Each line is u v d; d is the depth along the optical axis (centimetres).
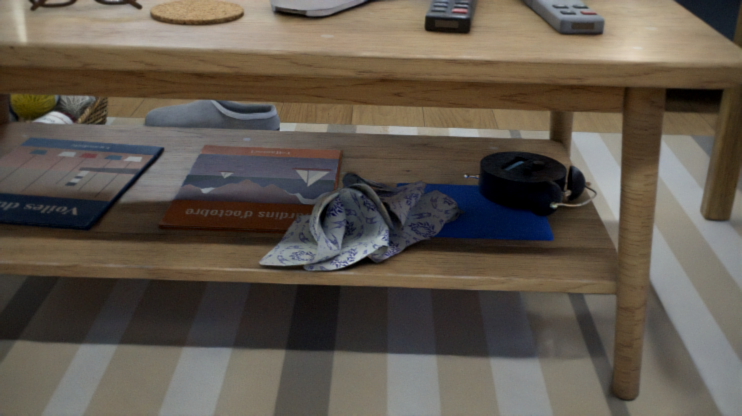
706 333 120.1
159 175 126.3
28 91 94.3
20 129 141.7
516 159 124.0
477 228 112.8
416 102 94.0
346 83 93.3
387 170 130.3
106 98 184.8
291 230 109.8
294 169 128.1
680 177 170.3
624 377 104.5
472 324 120.5
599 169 172.9
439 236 110.9
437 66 85.1
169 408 102.4
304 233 108.8
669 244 144.2
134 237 108.6
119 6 100.0
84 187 120.3
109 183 121.7
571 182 121.0
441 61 84.9
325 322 120.0
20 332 115.8
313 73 85.6
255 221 112.2
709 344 117.7
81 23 92.3
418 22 96.9
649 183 95.5
